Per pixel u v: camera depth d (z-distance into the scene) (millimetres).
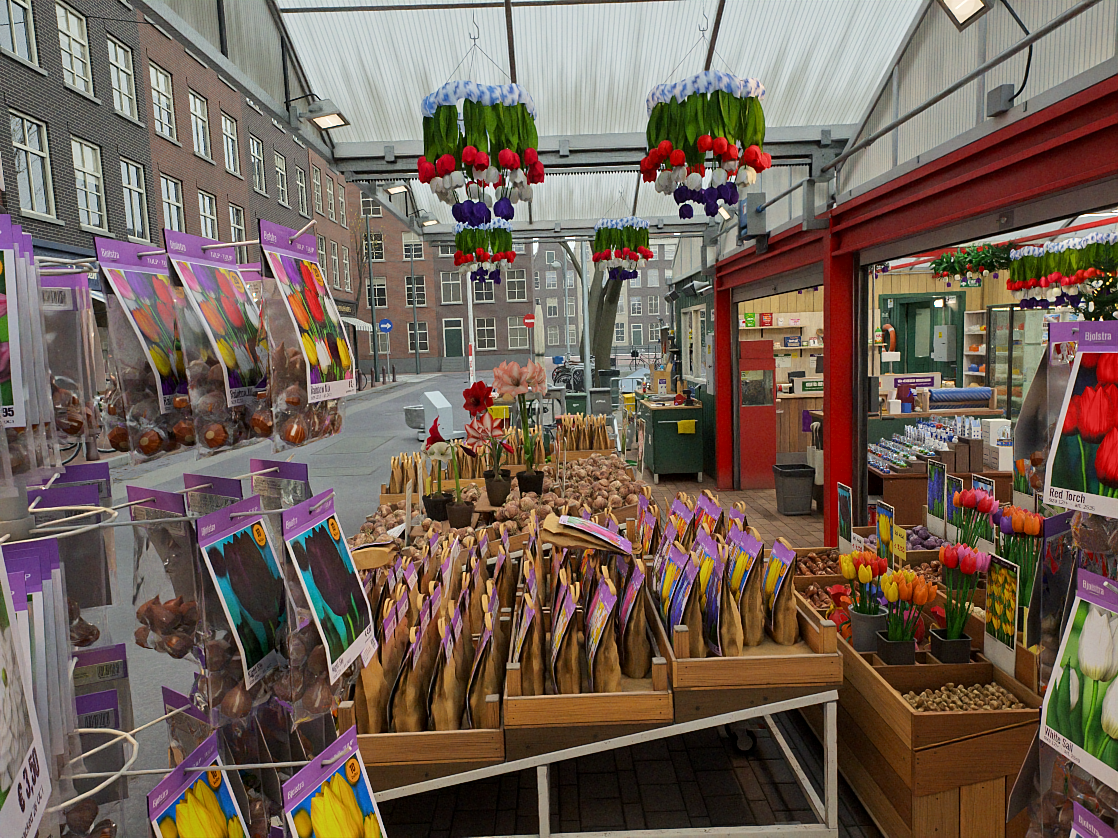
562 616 2516
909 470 5221
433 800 2878
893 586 2455
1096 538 846
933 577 3261
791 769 2744
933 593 2476
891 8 3983
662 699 2353
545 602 3272
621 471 5496
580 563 3418
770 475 8338
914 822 2216
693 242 9536
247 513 952
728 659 2343
